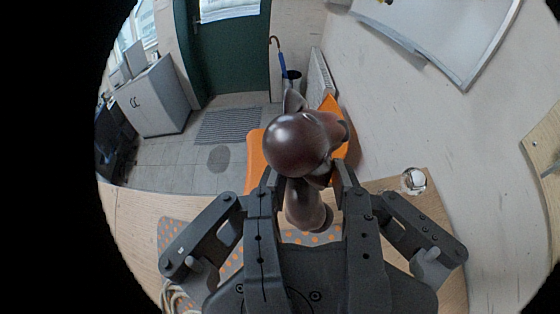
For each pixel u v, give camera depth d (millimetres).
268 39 1022
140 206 70
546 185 53
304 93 1682
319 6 898
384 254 173
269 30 961
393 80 399
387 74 421
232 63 1253
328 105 711
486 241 142
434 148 290
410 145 363
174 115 871
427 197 250
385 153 470
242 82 1508
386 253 174
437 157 282
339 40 774
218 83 1365
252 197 62
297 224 122
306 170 75
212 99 1428
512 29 73
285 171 73
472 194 195
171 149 894
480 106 178
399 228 75
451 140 246
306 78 1516
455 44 186
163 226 85
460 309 93
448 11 168
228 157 1114
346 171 97
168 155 846
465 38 162
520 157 110
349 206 67
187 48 742
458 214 219
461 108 217
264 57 1360
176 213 112
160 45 445
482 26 119
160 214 93
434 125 286
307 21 994
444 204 257
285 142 67
